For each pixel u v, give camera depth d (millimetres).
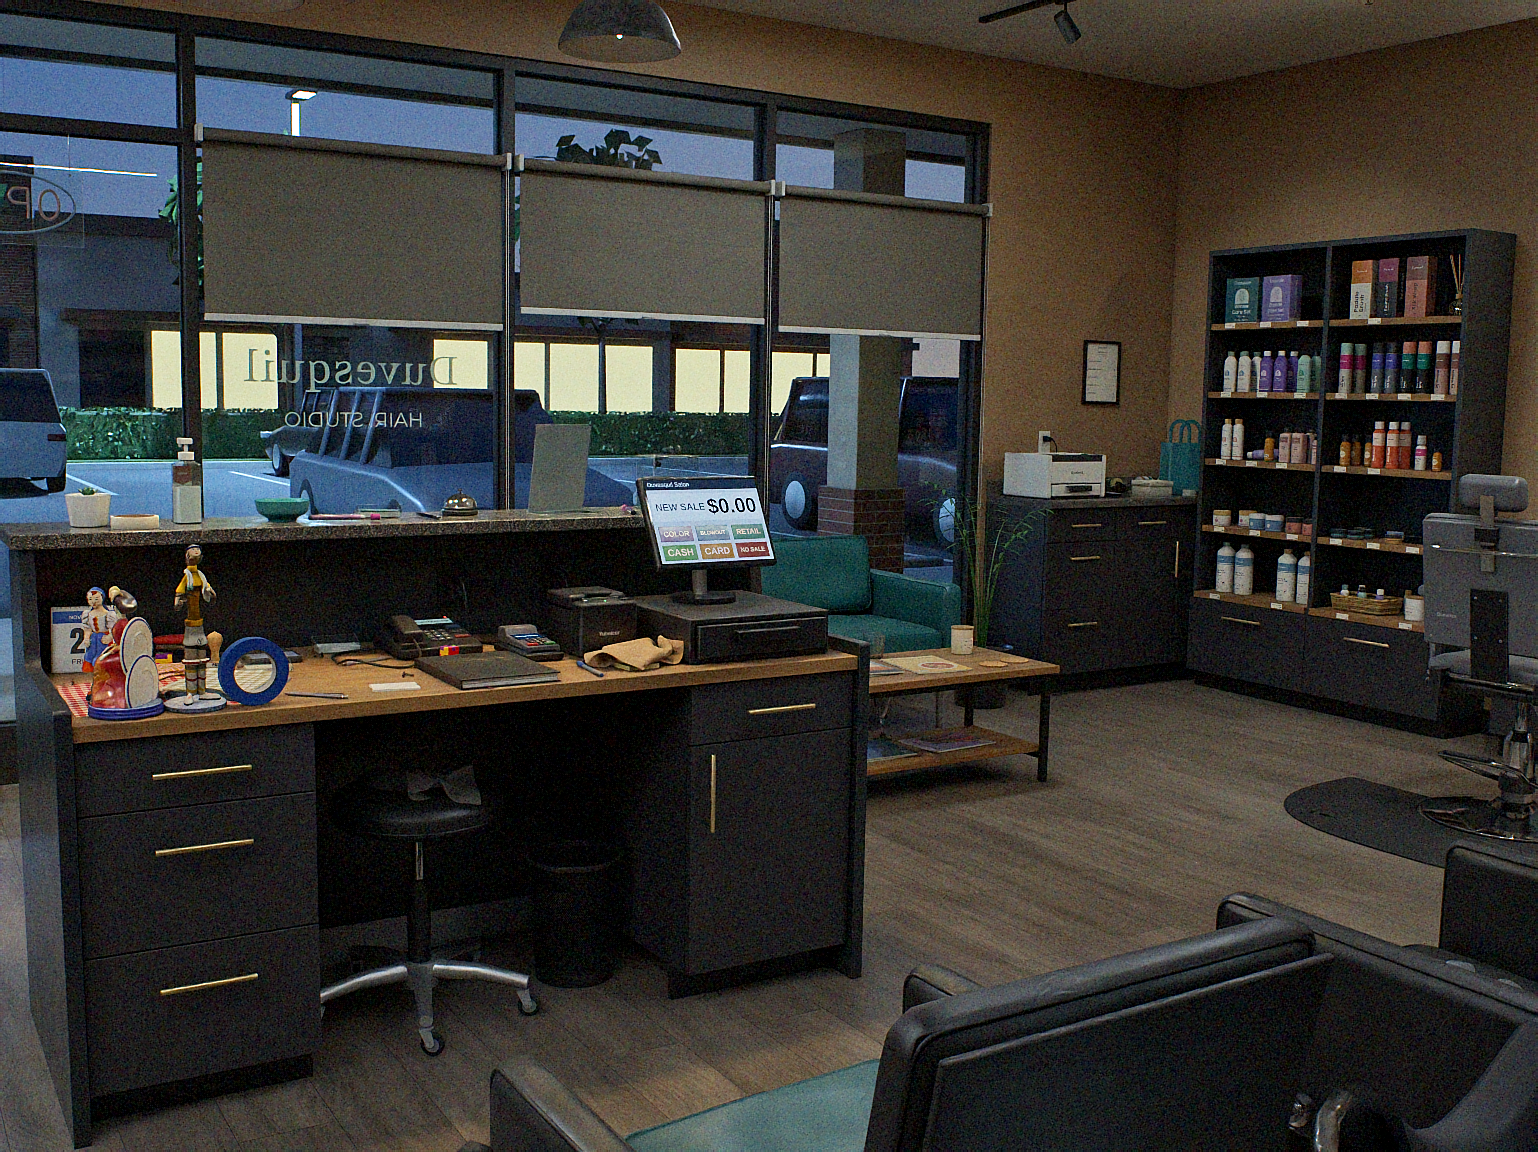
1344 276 6495
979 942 3757
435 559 3558
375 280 5504
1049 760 5678
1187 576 7264
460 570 3588
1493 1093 1015
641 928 3477
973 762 5629
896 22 6277
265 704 2783
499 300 5761
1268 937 1316
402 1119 2783
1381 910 4030
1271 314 6818
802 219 6432
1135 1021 1200
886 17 6197
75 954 2604
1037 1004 1175
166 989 2680
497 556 3639
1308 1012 1331
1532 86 5932
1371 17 5998
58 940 2657
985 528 7124
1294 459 6716
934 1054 1122
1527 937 2414
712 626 3269
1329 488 6592
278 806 2783
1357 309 6431
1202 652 7137
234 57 7788
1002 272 7019
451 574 3544
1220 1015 1260
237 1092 2873
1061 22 5746
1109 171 7299
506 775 3713
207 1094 2844
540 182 5800
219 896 2743
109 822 2629
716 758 3269
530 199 5785
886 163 9704
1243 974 1298
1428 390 6160
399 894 3601
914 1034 1120
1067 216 7190
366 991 3378
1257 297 6889
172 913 2702
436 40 5519
